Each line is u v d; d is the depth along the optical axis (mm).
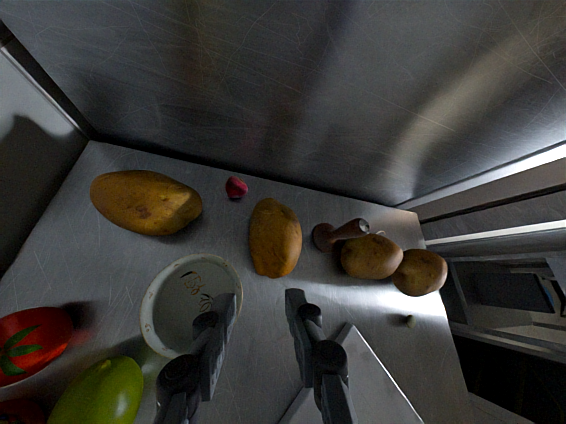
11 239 190
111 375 141
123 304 193
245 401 198
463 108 186
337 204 358
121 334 184
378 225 377
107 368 144
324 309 269
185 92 186
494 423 892
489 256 1249
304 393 211
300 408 199
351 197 406
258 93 183
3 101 164
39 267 181
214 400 190
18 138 181
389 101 183
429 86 167
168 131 240
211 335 72
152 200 178
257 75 166
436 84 165
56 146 220
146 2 124
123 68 166
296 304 93
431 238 975
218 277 219
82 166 228
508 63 146
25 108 182
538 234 771
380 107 190
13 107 172
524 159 259
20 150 184
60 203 206
